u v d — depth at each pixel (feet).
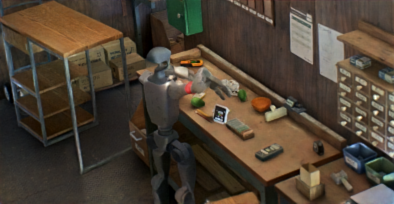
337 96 12.580
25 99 20.815
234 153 13.639
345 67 12.197
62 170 18.878
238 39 16.367
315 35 13.735
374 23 12.154
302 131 14.164
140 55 24.369
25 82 20.141
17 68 22.750
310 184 12.041
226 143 13.979
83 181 18.351
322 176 12.636
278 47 14.967
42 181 18.482
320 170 12.805
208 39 17.672
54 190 18.083
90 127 20.771
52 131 20.319
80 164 18.554
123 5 23.817
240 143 13.941
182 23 17.712
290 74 14.797
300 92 14.620
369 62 12.110
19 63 22.736
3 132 20.897
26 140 20.396
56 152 19.703
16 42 19.576
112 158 19.137
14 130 20.956
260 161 13.329
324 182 12.471
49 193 17.980
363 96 11.945
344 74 12.269
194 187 16.408
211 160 17.242
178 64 17.327
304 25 13.962
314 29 13.709
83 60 22.637
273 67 15.317
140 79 15.168
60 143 20.116
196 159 17.444
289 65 14.754
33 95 19.675
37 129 20.482
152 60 14.529
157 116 14.966
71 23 19.279
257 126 14.465
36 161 19.363
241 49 16.350
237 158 13.541
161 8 24.528
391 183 12.161
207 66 17.111
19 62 22.728
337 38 12.267
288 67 14.804
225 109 14.612
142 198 17.512
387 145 11.679
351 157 12.661
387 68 11.757
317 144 13.322
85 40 18.167
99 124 20.917
